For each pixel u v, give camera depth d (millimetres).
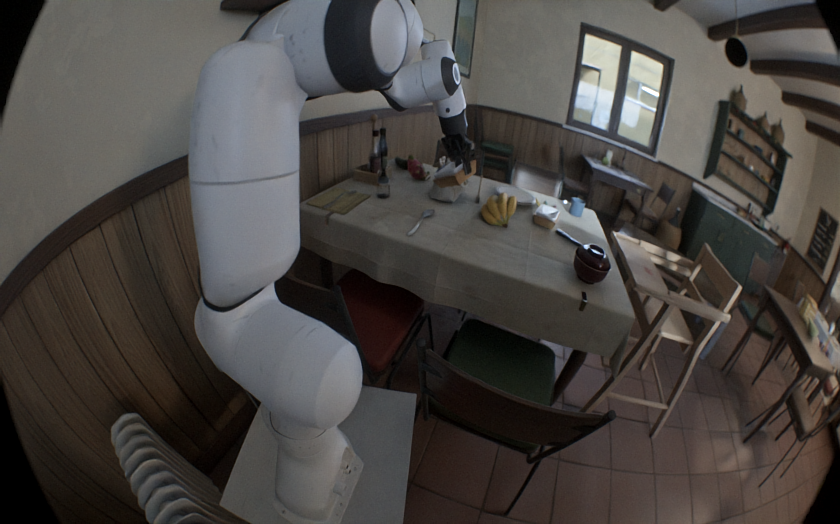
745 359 1219
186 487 310
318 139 1018
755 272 1150
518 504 783
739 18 826
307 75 207
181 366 582
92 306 279
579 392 1225
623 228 2008
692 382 1174
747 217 2119
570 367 821
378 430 523
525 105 3178
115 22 159
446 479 874
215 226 168
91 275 277
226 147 152
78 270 236
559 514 724
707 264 811
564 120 3053
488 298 768
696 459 736
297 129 209
